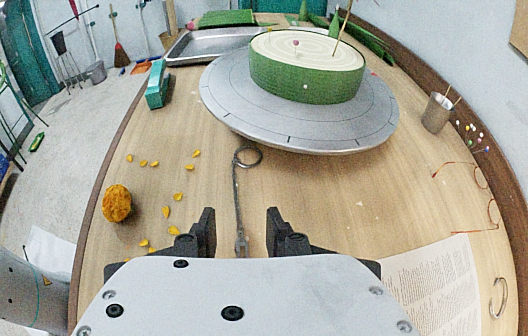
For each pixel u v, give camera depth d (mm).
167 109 335
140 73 2322
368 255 182
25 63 1695
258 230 207
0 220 964
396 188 229
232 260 76
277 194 232
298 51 223
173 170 255
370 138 191
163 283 56
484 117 221
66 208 1139
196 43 538
